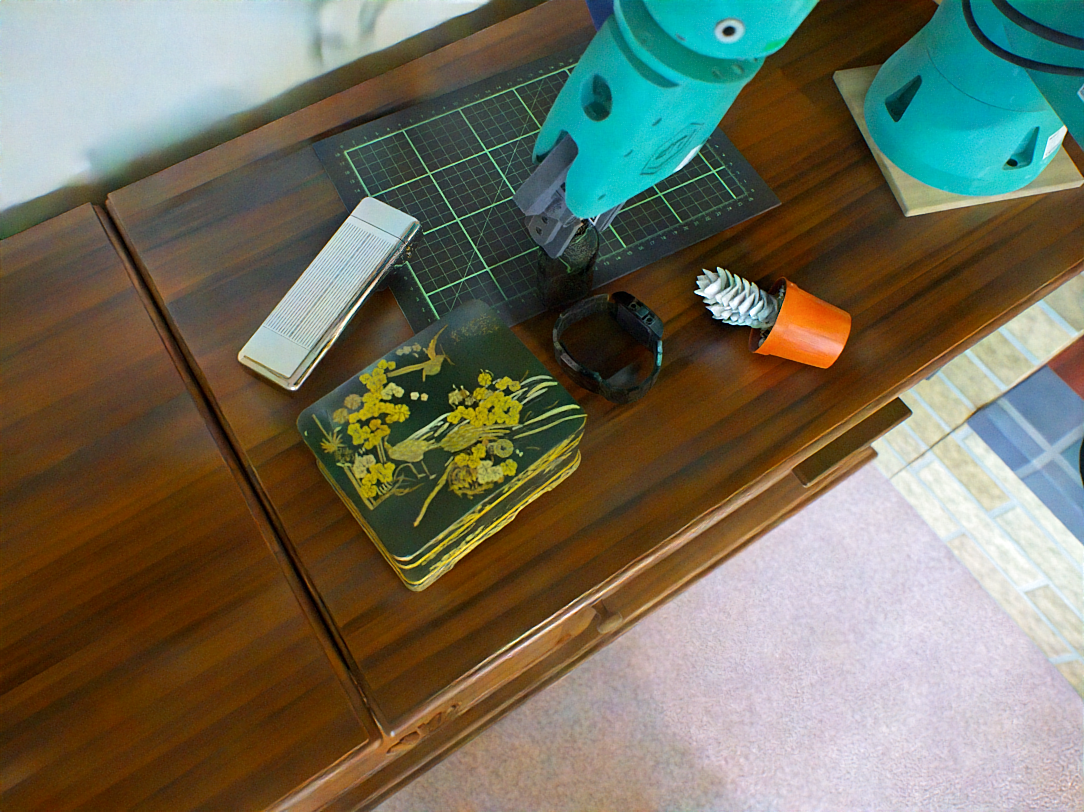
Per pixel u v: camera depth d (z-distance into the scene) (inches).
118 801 17.10
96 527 19.68
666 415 21.30
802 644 46.14
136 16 21.95
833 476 44.05
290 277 22.97
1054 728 44.43
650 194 24.39
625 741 43.72
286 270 23.07
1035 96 21.58
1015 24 19.88
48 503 19.92
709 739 43.84
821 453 21.42
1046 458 38.78
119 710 17.88
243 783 17.29
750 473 20.63
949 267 23.56
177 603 18.92
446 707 31.33
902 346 22.36
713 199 24.36
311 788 17.49
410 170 24.62
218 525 19.76
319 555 19.49
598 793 42.59
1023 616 45.89
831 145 25.54
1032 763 43.63
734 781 42.96
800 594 47.39
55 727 17.70
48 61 21.56
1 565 19.23
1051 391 40.38
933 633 46.55
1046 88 19.62
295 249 23.39
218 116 26.01
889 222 24.24
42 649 18.41
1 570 19.18
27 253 23.15
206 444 20.69
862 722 44.37
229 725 17.79
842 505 49.85
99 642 18.50
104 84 22.96
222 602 18.95
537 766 43.10
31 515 19.78
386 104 25.94
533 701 44.52
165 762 17.44
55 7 20.59
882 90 24.71
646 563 19.82
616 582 19.58
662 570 41.54
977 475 43.35
